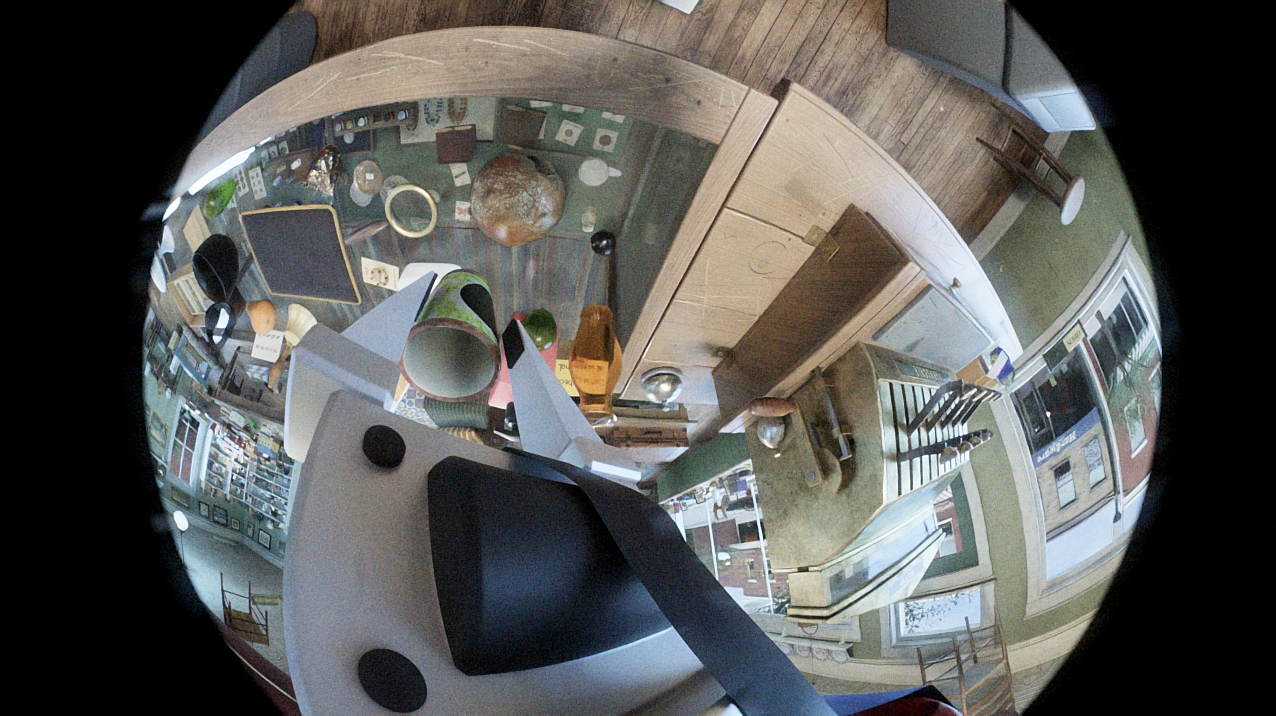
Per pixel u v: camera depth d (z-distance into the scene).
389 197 0.232
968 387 0.241
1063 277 0.605
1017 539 0.743
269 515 2.486
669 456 2.343
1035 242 0.787
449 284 0.124
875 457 0.302
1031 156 0.545
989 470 1.137
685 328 0.511
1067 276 0.569
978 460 1.241
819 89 0.757
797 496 0.415
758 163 0.277
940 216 0.314
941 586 1.168
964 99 0.538
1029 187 0.695
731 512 18.683
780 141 0.253
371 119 0.273
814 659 1.939
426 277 0.100
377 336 0.051
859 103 0.771
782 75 0.732
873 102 0.749
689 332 0.521
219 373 1.139
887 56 0.539
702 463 4.120
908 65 0.534
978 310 0.522
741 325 0.517
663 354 0.569
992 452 1.145
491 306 0.139
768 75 0.739
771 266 0.407
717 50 0.670
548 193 0.251
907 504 0.339
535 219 0.258
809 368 0.396
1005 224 1.003
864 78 0.665
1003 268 1.097
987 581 0.821
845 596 0.316
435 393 0.123
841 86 0.724
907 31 0.343
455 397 0.129
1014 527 0.804
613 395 2.356
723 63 0.713
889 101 0.721
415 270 0.314
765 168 0.282
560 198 0.266
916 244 0.363
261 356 0.297
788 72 0.717
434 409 1.686
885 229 0.284
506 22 0.487
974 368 0.633
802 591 0.352
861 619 1.716
